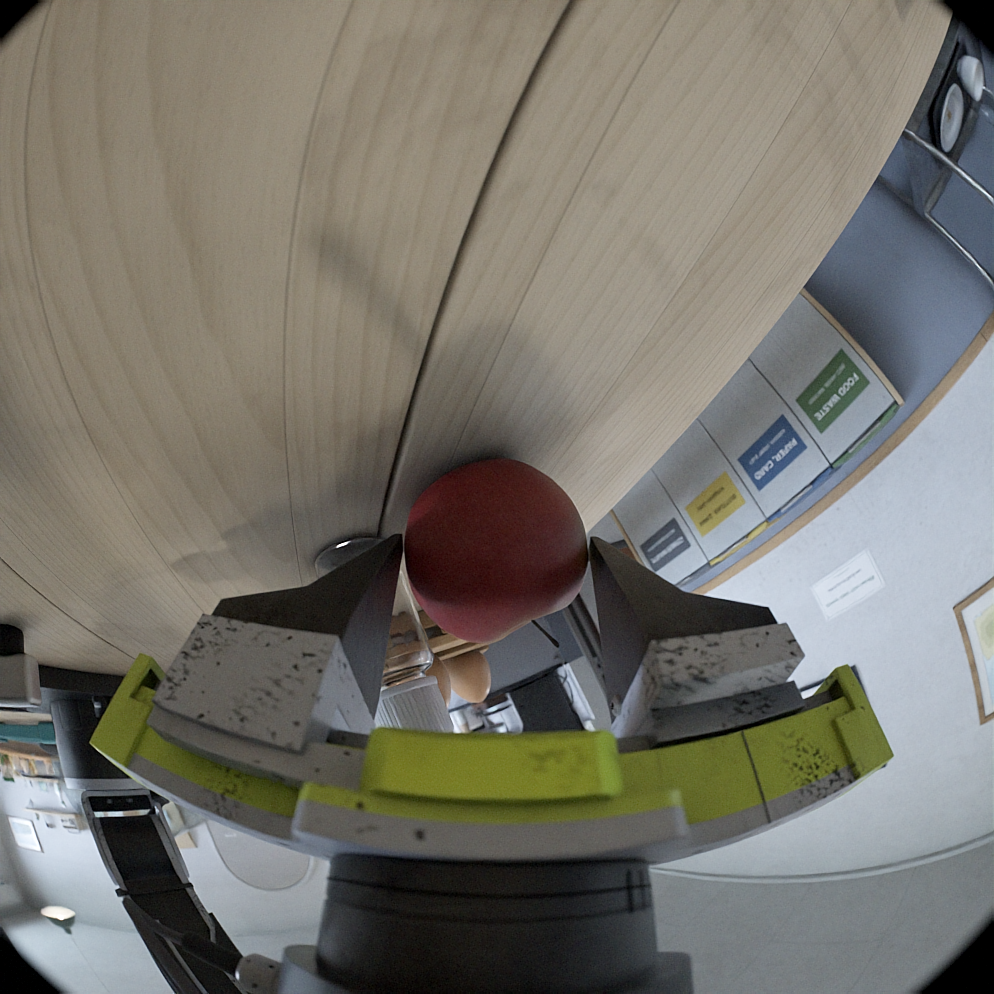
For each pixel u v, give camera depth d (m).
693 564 1.266
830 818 0.847
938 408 0.634
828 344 0.754
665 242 0.089
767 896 0.879
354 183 0.053
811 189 0.079
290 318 0.070
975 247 0.333
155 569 0.113
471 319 0.091
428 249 0.071
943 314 0.538
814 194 0.081
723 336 0.140
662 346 0.131
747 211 0.085
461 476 0.129
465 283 0.082
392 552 0.124
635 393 0.151
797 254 0.108
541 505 0.121
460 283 0.081
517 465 0.134
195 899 0.104
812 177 0.074
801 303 0.791
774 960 0.405
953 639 0.575
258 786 0.053
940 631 0.630
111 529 0.087
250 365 0.074
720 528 1.160
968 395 0.523
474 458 0.144
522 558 0.113
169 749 0.054
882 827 0.592
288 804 0.052
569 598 0.124
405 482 0.138
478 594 0.114
